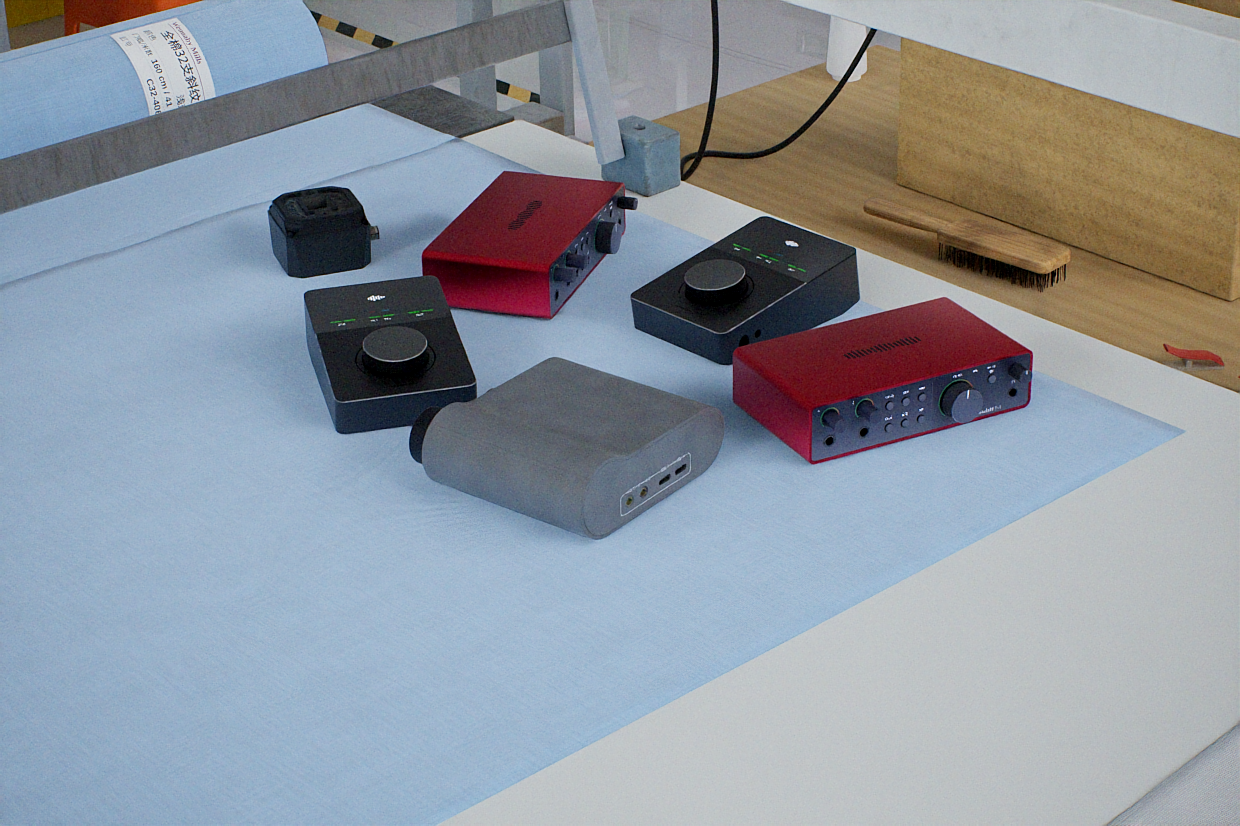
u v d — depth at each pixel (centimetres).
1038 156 257.6
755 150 284.8
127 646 149.8
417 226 206.9
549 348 185.5
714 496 164.7
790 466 168.2
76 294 196.0
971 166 265.1
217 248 203.6
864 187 274.1
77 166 180.3
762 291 184.7
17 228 208.4
